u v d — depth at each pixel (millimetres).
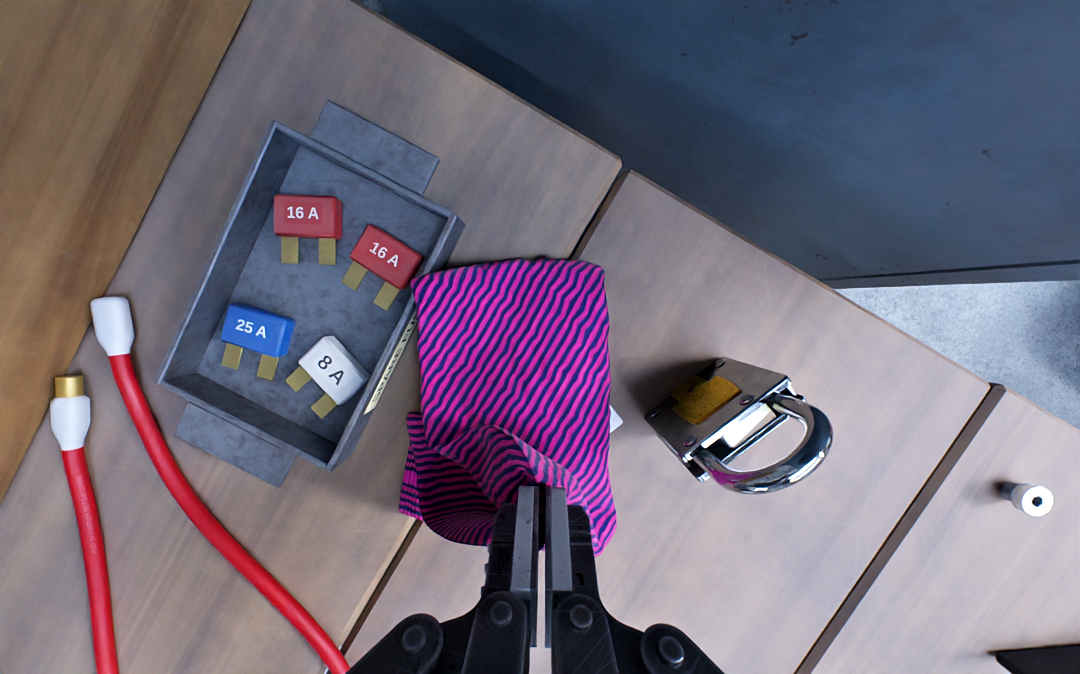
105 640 204
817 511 198
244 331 185
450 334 175
